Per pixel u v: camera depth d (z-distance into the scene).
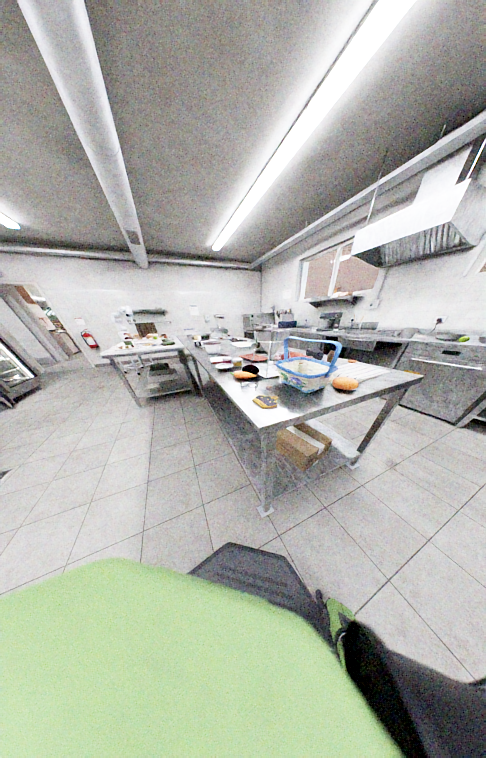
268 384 0.650
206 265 3.583
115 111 1.023
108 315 3.437
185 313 3.986
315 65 0.869
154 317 3.778
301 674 0.055
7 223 1.987
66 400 2.219
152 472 1.109
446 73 0.919
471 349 1.207
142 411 1.867
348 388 0.548
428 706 0.060
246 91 0.958
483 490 0.915
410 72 0.909
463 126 1.085
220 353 1.260
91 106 0.801
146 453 1.271
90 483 1.051
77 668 0.053
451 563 0.658
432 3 0.707
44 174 1.429
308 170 1.501
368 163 1.456
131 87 0.922
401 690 0.059
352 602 0.579
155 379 2.278
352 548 0.711
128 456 1.249
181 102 0.994
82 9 0.576
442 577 0.624
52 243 2.636
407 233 1.347
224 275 3.890
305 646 0.062
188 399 2.102
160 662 0.055
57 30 0.590
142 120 1.075
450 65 0.890
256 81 0.919
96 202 1.785
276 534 0.767
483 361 1.174
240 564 0.539
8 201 1.718
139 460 1.209
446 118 1.137
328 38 0.786
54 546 0.759
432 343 1.368
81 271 2.968
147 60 0.829
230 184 1.621
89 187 1.585
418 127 1.185
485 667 0.465
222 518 0.838
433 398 1.480
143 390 2.037
